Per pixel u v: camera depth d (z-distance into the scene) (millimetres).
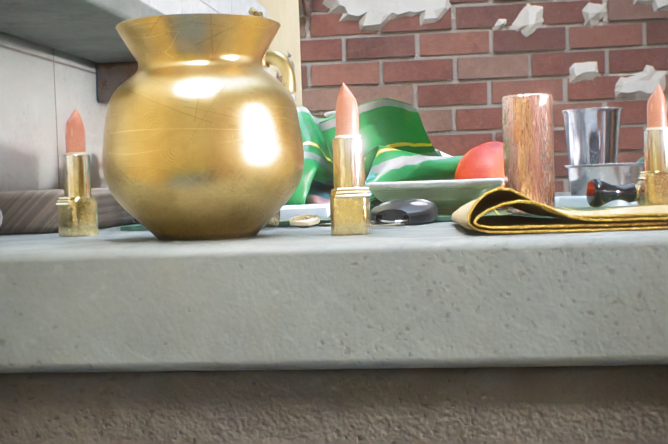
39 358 498
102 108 1086
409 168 814
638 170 1089
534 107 656
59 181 967
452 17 3540
